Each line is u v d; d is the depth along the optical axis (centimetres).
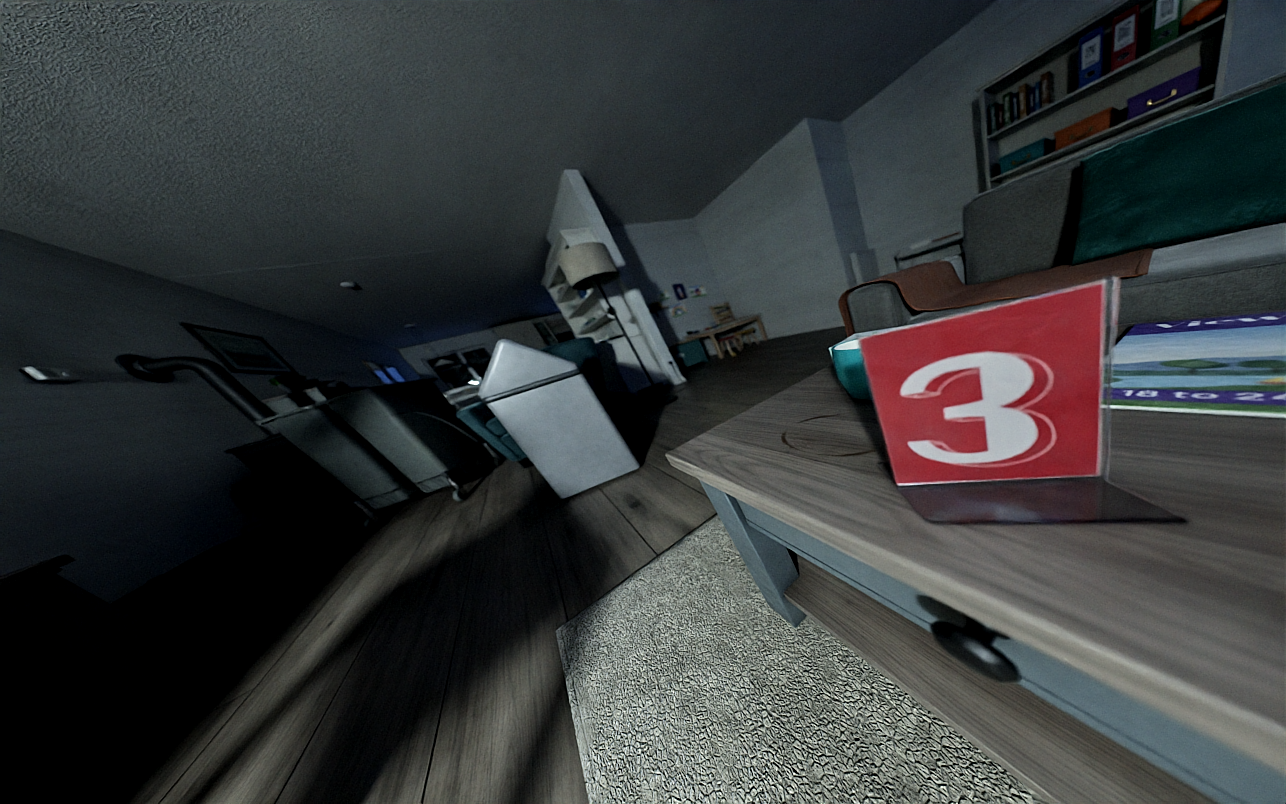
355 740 48.3
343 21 104.5
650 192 293.6
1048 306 13.6
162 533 119.2
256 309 275.1
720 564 59.3
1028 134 202.6
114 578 101.2
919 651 31.0
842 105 247.8
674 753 34.7
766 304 388.1
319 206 183.0
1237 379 20.0
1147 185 66.8
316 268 246.9
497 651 56.5
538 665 51.3
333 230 208.0
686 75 170.9
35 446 104.8
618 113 183.1
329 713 54.5
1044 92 178.1
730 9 141.6
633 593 58.8
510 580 75.6
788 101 221.4
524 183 221.2
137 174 133.1
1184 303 50.1
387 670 59.9
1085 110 183.1
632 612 54.7
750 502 25.9
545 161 205.0
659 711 39.0
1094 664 10.5
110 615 68.9
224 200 159.1
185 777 50.9
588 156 213.5
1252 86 61.8
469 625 65.0
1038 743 23.4
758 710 36.1
